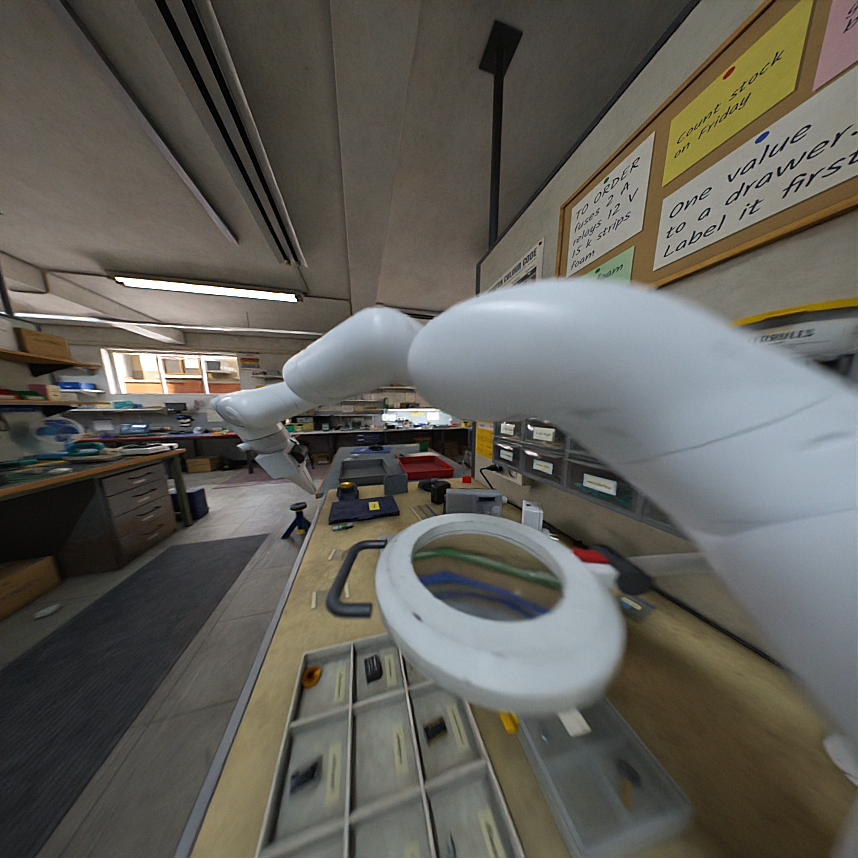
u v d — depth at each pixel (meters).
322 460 3.793
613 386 0.092
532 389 0.105
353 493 0.852
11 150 1.021
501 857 0.161
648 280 0.383
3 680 0.781
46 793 0.548
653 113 0.361
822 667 0.051
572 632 0.098
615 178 0.421
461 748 0.213
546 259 0.589
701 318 0.084
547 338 0.092
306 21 0.690
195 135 0.973
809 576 0.060
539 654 0.090
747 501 0.082
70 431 1.448
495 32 0.711
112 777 0.573
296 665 0.286
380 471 1.276
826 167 0.236
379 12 0.572
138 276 1.949
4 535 1.175
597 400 0.098
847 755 0.204
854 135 0.222
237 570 1.306
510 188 1.222
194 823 0.177
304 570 0.455
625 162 0.404
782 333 0.204
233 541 1.596
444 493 0.772
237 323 3.074
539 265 0.610
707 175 0.314
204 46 0.694
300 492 2.541
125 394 3.335
